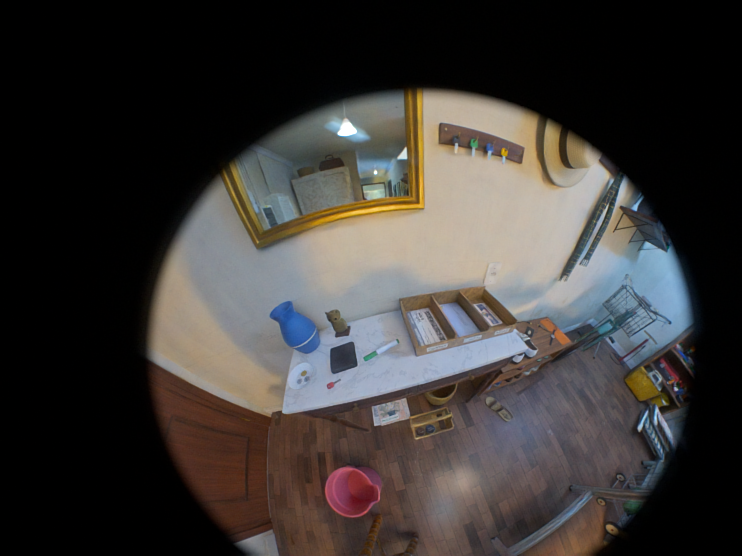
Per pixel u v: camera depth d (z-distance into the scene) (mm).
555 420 1000
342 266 438
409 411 1137
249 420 790
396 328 573
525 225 449
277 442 913
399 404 1160
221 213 148
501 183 309
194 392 416
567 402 1081
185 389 361
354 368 469
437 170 267
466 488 779
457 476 835
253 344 519
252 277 328
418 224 397
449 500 736
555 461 800
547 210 392
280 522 519
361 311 614
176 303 203
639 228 386
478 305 642
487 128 162
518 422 1033
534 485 724
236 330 428
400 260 486
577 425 938
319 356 500
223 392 639
